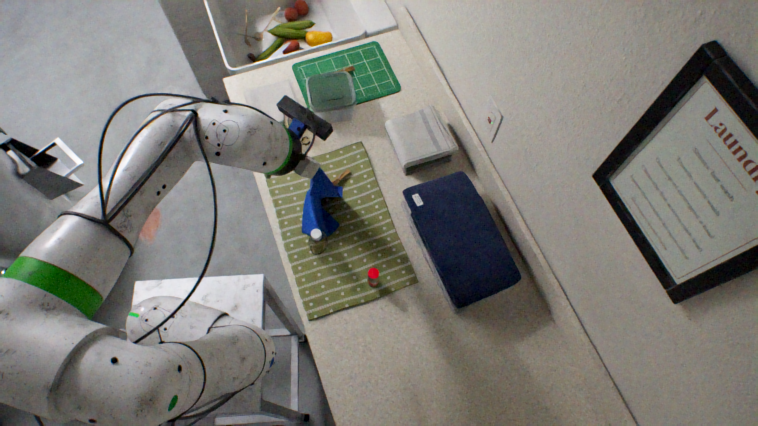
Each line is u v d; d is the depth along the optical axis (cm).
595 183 92.7
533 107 104.5
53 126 250.3
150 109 256.0
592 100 85.6
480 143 135.2
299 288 125.9
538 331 123.2
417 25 152.4
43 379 57.0
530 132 109.1
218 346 81.3
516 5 97.9
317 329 122.1
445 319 123.9
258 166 86.2
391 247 131.3
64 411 58.8
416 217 125.0
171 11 200.2
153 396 58.1
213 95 250.1
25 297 62.0
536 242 124.3
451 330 122.8
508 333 122.9
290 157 93.4
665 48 67.5
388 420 113.9
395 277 127.9
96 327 62.7
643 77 72.9
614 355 106.7
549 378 118.6
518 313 125.0
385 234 132.8
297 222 133.6
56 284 64.2
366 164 141.5
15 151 175.3
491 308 125.4
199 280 81.4
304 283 126.5
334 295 125.5
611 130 83.5
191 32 212.5
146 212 77.7
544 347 121.7
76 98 257.7
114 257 71.0
